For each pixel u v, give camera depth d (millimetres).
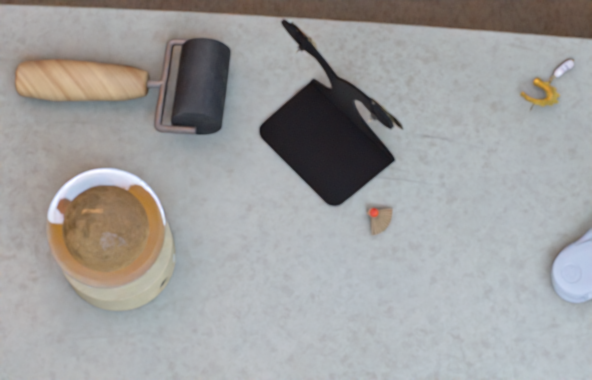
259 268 831
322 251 835
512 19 1874
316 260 832
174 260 828
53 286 830
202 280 829
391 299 820
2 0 1915
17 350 812
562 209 842
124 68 862
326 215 845
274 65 892
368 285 824
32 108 884
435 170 856
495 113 872
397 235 838
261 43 900
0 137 876
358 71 888
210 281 828
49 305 824
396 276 826
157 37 904
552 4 1883
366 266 830
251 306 821
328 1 1894
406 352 805
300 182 855
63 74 859
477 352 804
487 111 873
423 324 812
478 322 812
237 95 883
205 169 861
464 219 841
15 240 844
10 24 913
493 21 1873
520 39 896
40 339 815
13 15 916
